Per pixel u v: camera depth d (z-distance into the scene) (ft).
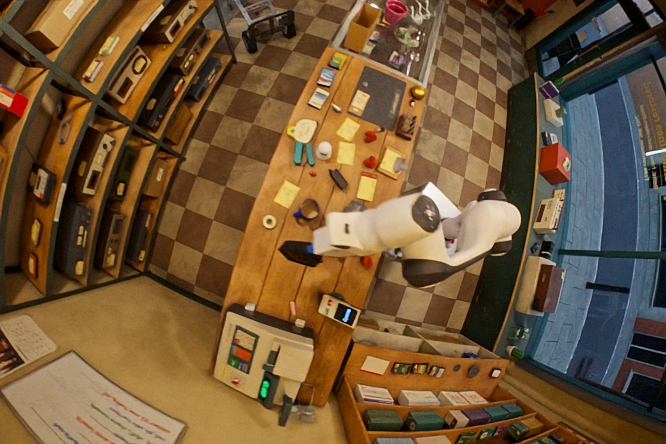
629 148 12.459
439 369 4.270
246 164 6.425
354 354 4.034
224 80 6.413
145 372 2.273
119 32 2.234
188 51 4.279
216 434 1.936
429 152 7.469
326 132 3.701
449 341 6.400
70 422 0.663
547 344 8.258
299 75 6.862
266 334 2.793
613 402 2.111
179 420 1.809
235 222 6.275
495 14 8.735
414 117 3.713
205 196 6.152
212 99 6.317
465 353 5.675
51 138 1.912
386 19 4.019
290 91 6.779
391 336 5.384
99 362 1.783
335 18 7.249
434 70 7.805
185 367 2.937
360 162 3.768
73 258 2.597
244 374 2.716
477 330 6.595
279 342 2.691
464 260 1.608
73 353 1.494
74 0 0.854
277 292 3.412
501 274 6.579
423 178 7.361
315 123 3.558
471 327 6.917
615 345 10.520
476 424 3.135
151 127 4.179
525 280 5.686
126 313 3.275
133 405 1.568
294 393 2.788
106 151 3.050
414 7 7.990
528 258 5.834
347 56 3.866
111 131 3.209
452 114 7.775
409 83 4.047
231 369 2.732
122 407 1.418
